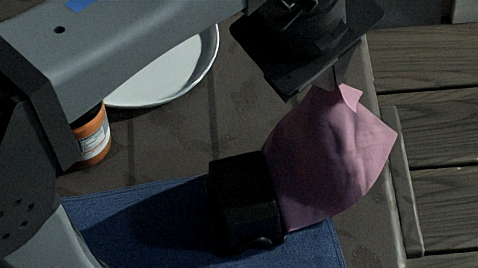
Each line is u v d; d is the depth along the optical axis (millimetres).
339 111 1066
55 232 767
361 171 1117
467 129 1880
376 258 1129
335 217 1157
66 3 714
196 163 1200
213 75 1266
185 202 1171
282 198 1148
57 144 697
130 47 707
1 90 685
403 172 1203
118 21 707
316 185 1142
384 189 1175
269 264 1128
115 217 1164
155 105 1232
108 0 718
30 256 763
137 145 1215
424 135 1876
